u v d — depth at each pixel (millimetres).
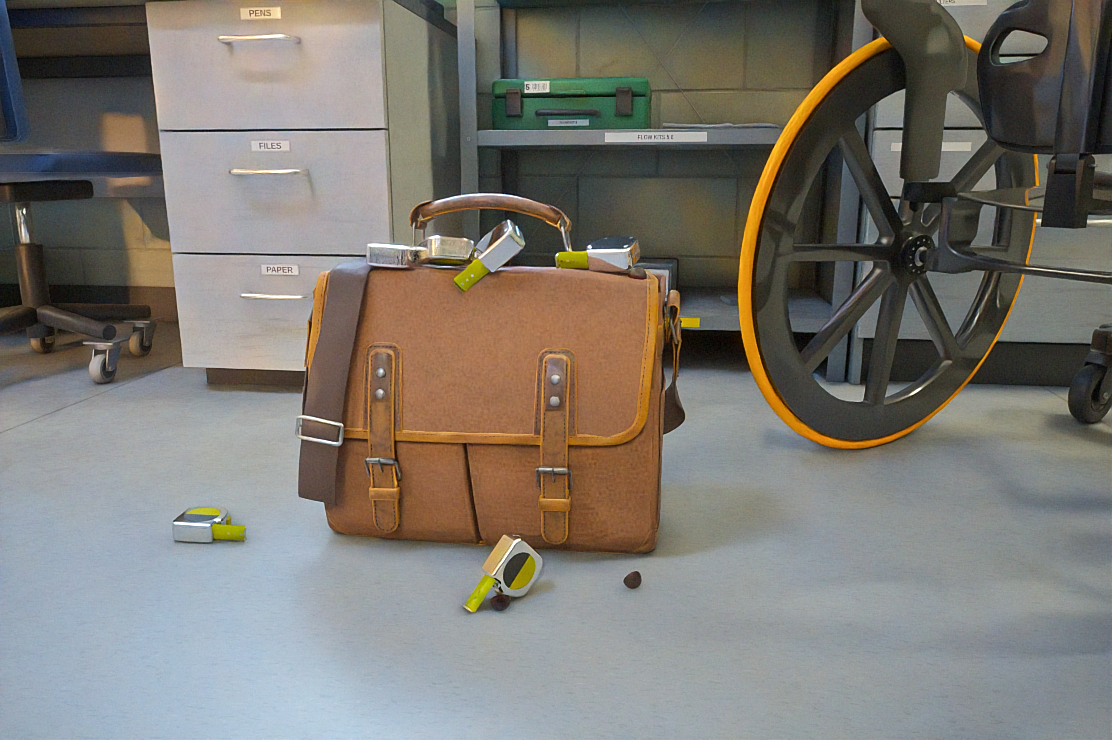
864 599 835
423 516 935
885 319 1227
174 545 956
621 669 718
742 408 1501
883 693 685
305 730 641
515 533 924
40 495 1104
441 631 778
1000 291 1327
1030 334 1576
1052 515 1036
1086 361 1413
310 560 919
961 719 653
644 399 865
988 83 1054
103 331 1666
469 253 885
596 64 2048
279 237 1510
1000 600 832
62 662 729
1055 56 970
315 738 632
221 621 795
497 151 2130
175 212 1527
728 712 661
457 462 906
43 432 1368
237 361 1578
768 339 1109
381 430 900
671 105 2045
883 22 1041
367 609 817
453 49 1857
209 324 1568
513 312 882
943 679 704
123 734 636
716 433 1359
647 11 2004
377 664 726
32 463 1224
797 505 1068
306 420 905
